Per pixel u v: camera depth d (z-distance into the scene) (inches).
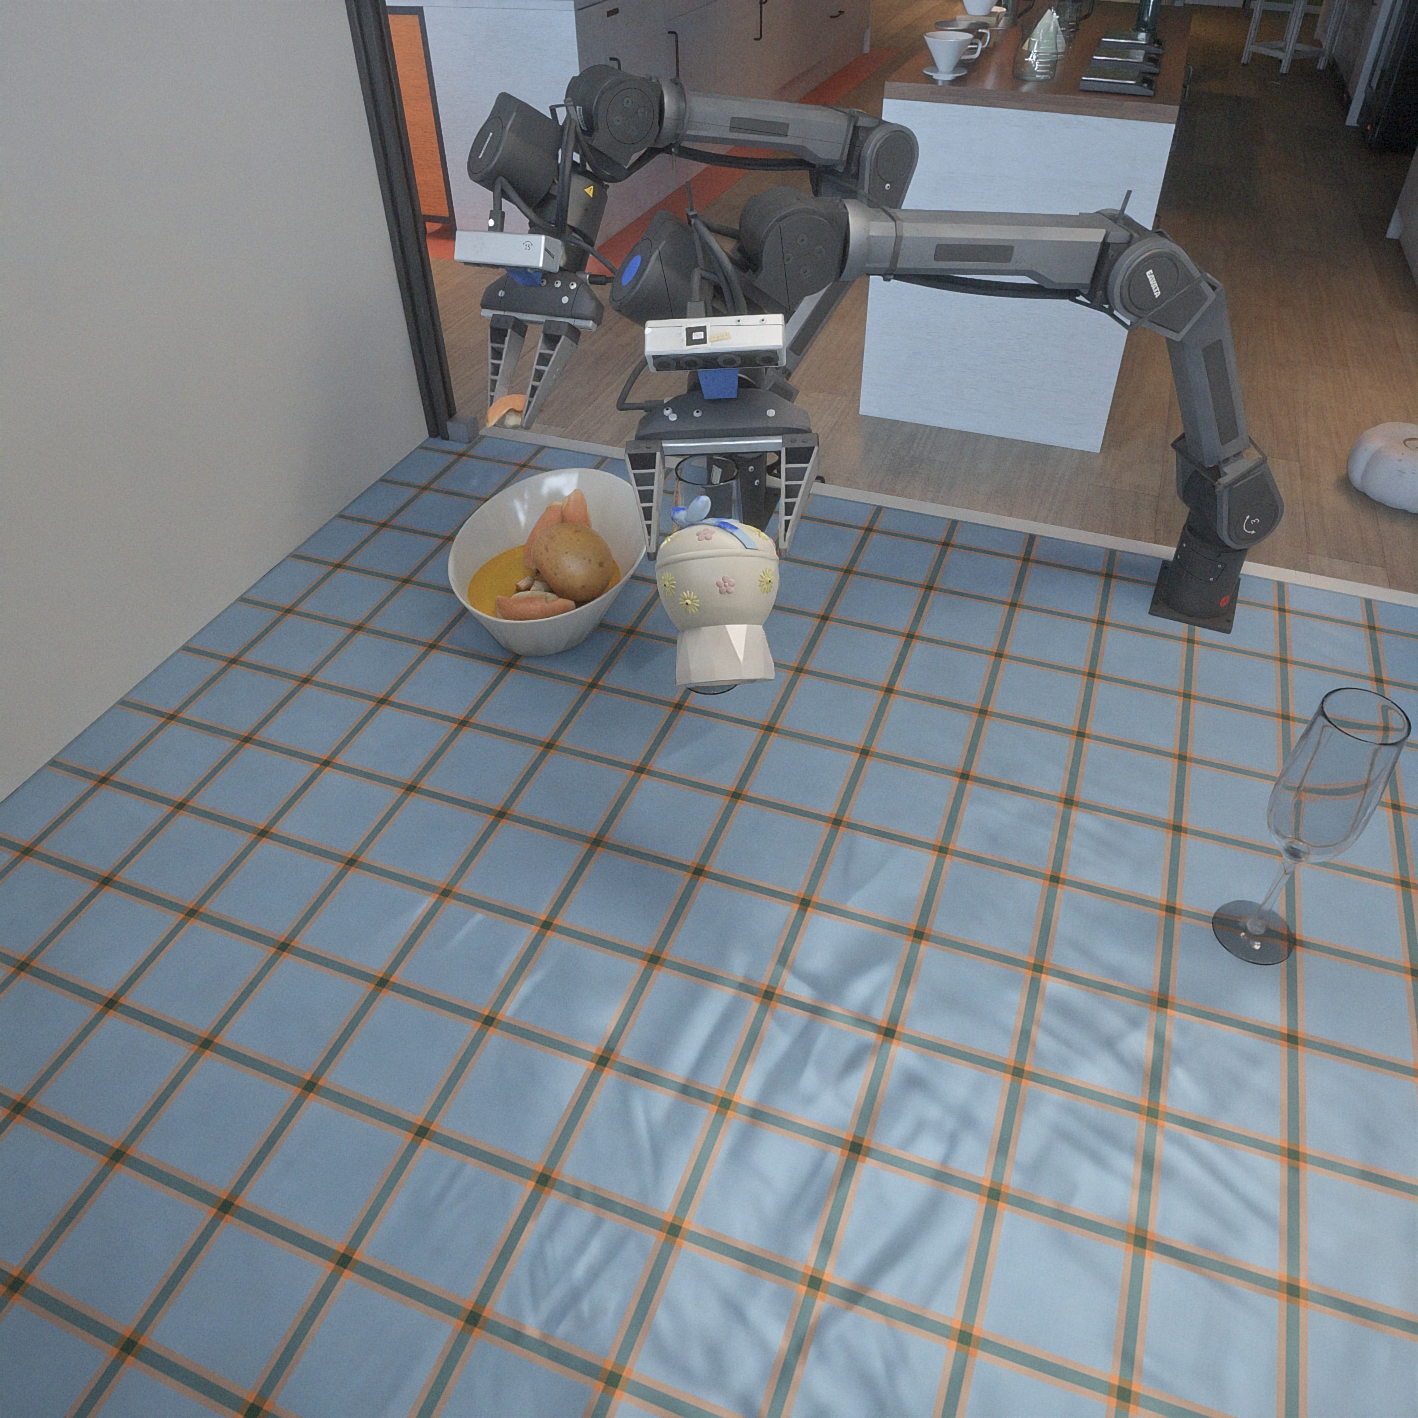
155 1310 23.26
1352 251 168.61
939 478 114.41
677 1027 28.65
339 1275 23.88
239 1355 22.58
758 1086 27.33
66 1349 22.61
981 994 29.26
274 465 43.93
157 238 35.81
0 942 30.86
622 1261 24.10
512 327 36.05
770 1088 27.28
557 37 148.02
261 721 38.03
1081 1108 26.70
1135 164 99.11
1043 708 37.99
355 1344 22.78
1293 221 179.81
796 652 40.53
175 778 35.92
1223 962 29.86
